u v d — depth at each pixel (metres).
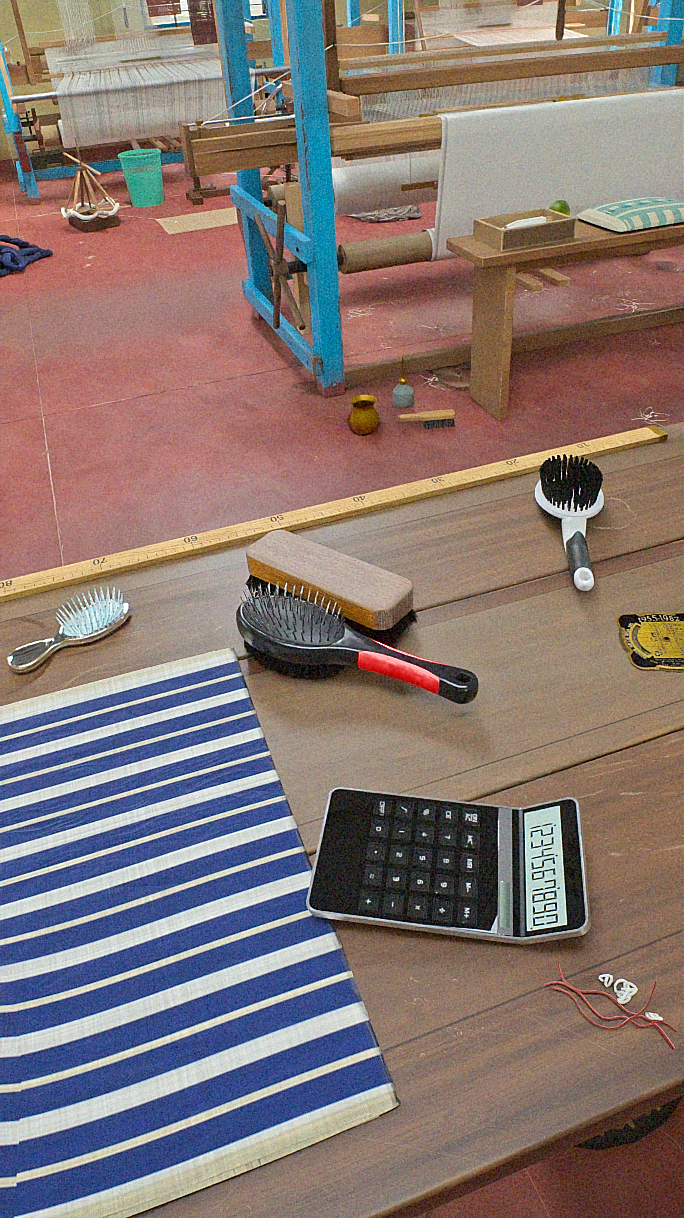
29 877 0.567
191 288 4.160
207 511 2.418
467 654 0.728
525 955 0.506
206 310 3.869
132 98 5.611
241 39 3.063
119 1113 0.443
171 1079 0.456
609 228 2.531
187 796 0.616
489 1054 0.461
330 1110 0.439
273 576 0.767
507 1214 1.020
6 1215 0.398
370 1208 0.405
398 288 3.957
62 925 0.536
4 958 0.516
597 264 4.085
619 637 0.732
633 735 0.642
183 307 3.926
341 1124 0.434
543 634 0.743
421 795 0.609
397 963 0.507
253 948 0.516
